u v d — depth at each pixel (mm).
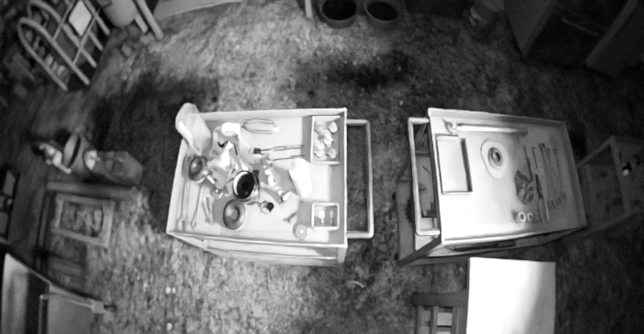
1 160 2272
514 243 1203
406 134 2003
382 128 2028
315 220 1004
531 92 2096
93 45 2586
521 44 2157
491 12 1968
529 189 942
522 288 788
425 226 1302
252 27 2446
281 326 1616
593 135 1919
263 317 1637
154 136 2121
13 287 1036
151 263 1763
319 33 2366
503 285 801
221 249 1322
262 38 2387
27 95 2644
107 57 2559
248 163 1052
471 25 2239
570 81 2133
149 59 2443
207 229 1011
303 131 1127
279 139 1121
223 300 1676
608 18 1400
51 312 946
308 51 2301
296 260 1623
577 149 1883
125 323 1605
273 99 2157
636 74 2166
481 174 1007
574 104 2043
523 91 2101
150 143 2101
